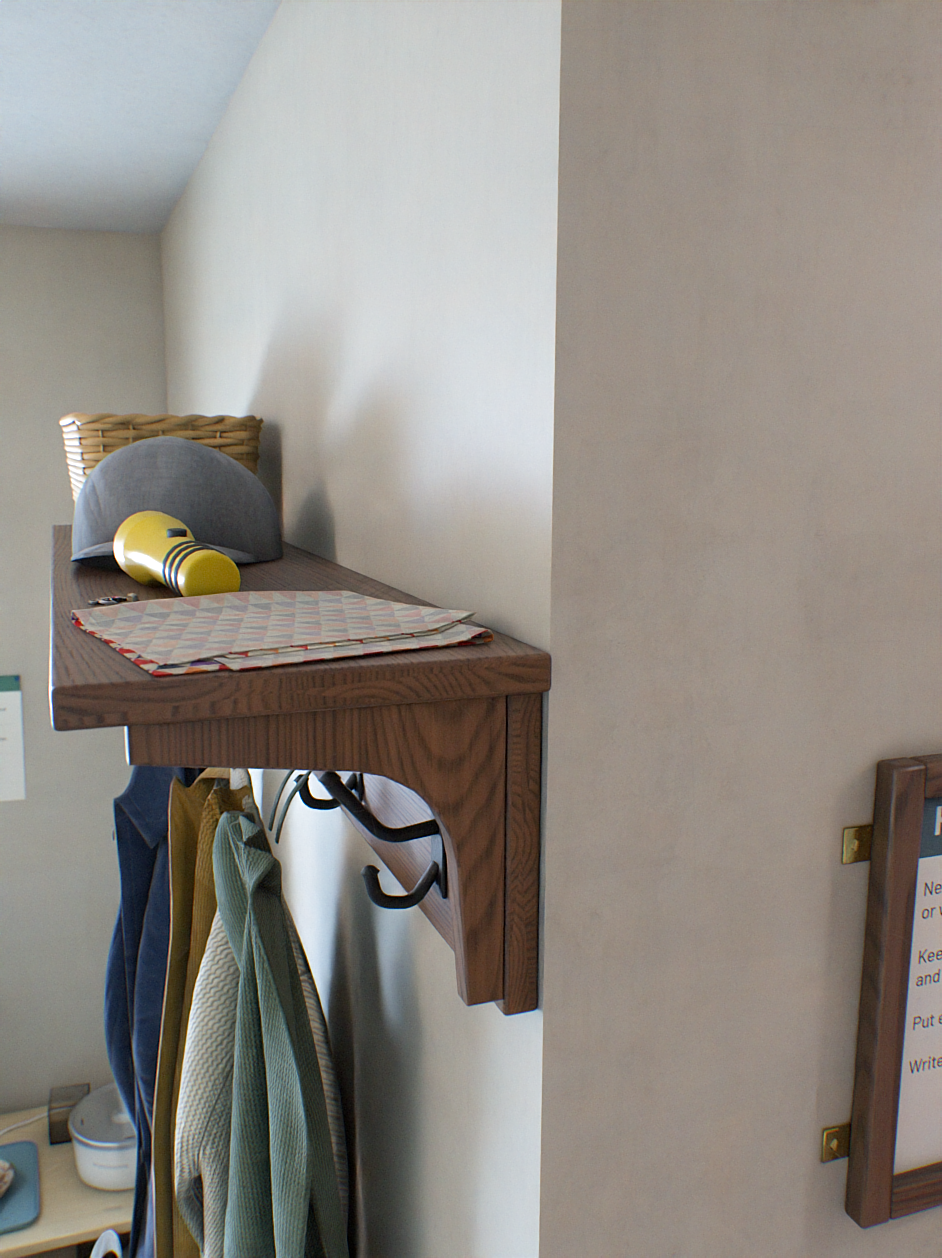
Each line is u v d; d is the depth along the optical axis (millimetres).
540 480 536
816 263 555
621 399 529
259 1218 849
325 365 936
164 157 1568
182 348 1911
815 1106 651
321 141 905
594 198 507
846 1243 679
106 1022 1376
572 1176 595
